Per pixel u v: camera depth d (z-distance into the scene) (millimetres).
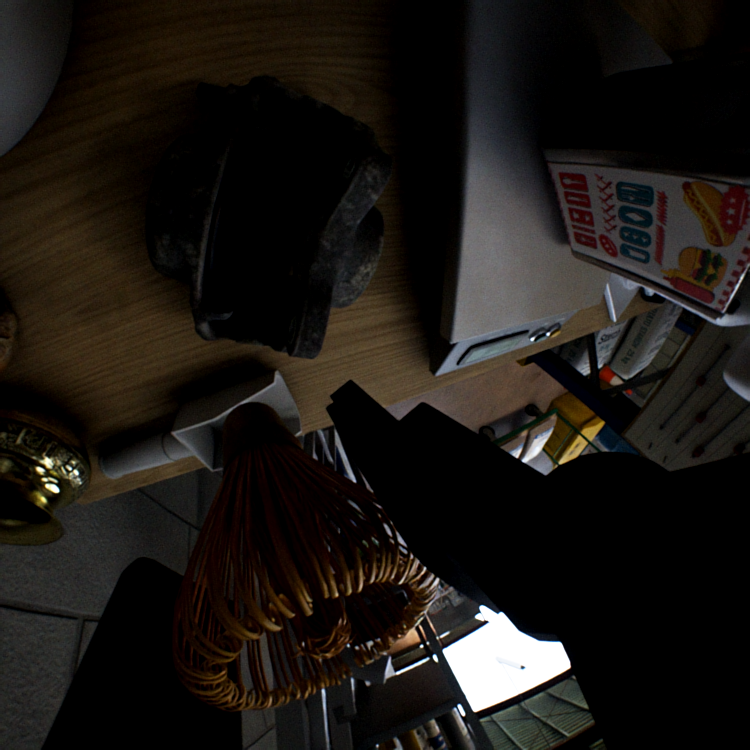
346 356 264
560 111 108
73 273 115
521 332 267
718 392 497
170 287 156
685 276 99
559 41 79
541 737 4132
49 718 93
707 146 51
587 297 244
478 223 146
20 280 97
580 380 1114
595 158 92
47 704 99
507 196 139
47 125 64
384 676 389
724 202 57
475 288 178
